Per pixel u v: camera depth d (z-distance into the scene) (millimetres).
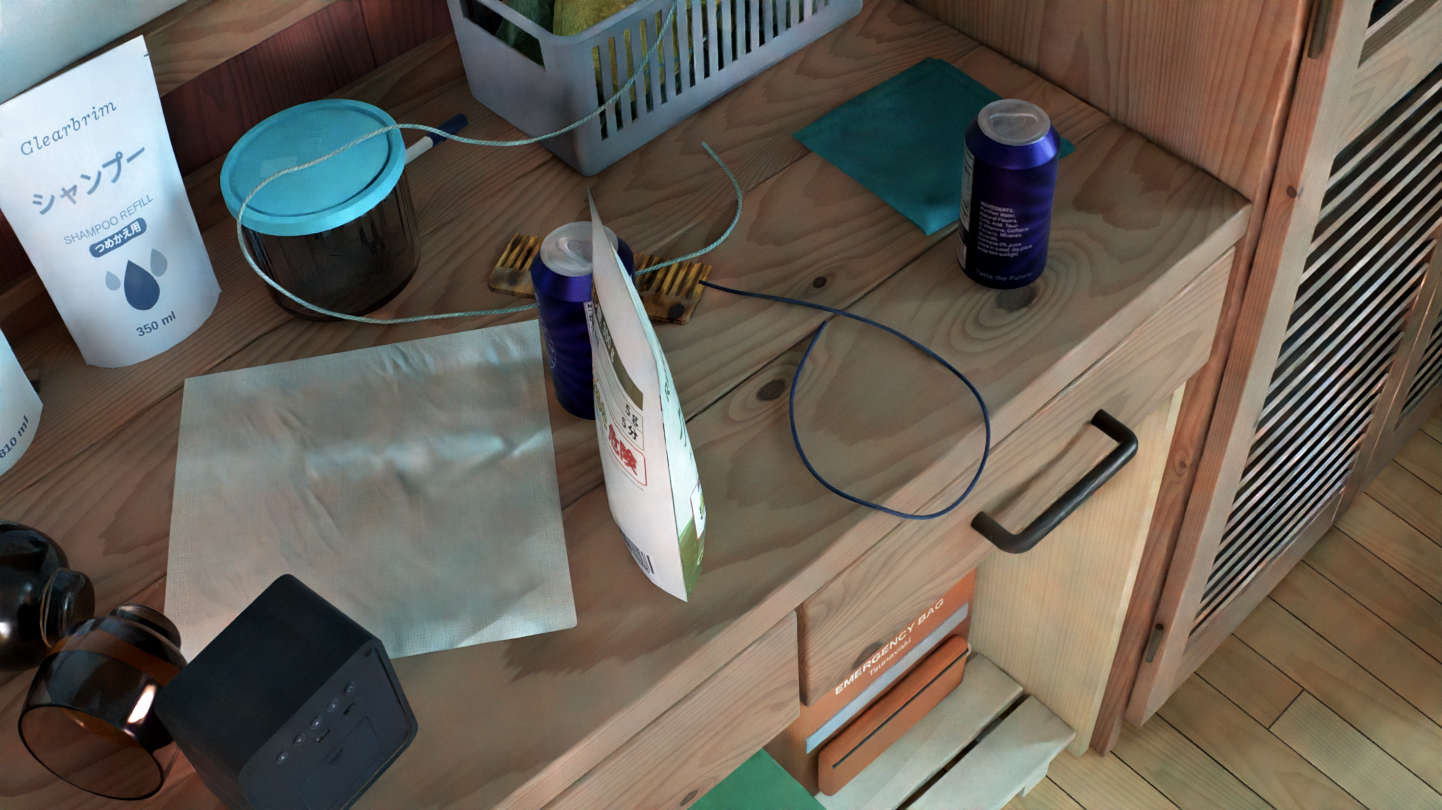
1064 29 1092
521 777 775
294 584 741
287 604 732
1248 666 1706
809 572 858
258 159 967
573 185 1082
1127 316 978
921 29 1184
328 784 741
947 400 927
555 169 1095
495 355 974
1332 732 1639
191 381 977
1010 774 1585
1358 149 1086
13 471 936
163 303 971
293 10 1029
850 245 1023
